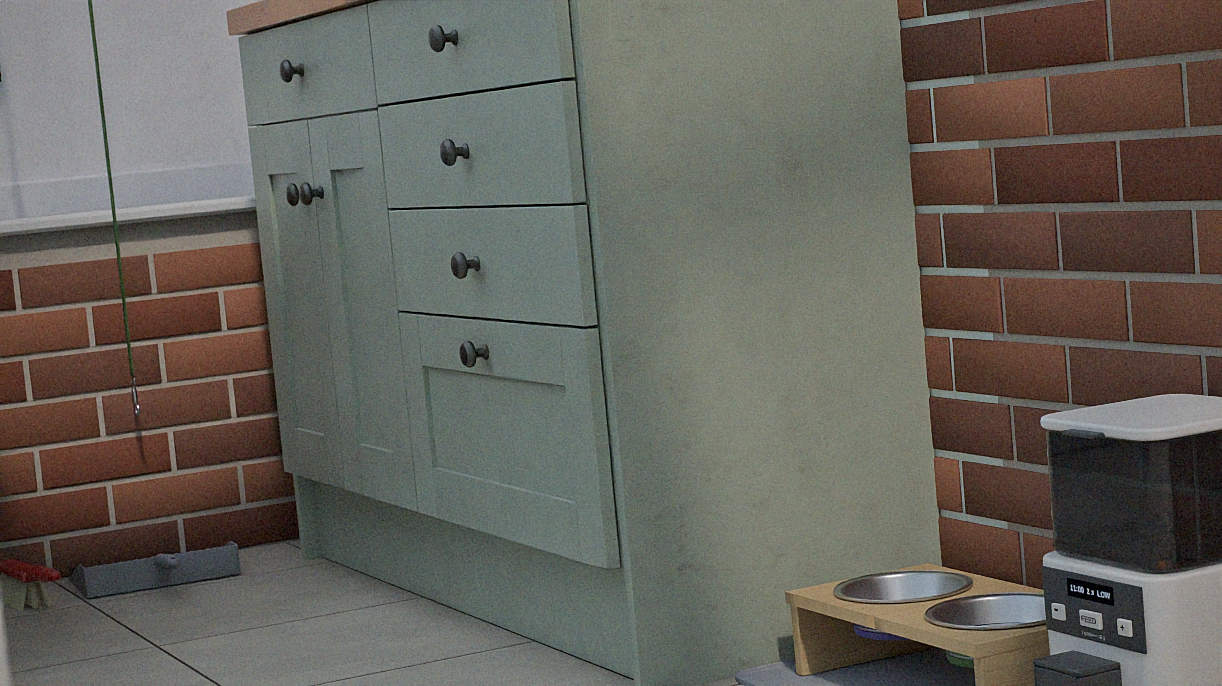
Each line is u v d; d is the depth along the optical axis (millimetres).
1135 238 2386
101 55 3845
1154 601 2084
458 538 3155
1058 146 2484
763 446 2673
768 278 2665
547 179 2623
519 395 2796
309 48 3312
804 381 2694
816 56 2681
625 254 2580
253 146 3612
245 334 3845
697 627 2644
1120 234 2407
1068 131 2464
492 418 2883
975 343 2671
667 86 2594
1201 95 2267
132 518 3774
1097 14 2396
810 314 2693
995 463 2673
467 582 3146
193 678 2922
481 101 2768
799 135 2675
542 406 2737
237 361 3841
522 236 2708
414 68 2951
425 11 2893
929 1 2668
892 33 2726
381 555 3454
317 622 3203
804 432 2697
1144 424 2104
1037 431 2583
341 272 3313
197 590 3529
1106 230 2427
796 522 2698
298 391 3587
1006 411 2633
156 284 3778
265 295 3858
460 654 2919
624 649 2711
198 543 3825
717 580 2653
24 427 3687
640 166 2584
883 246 2735
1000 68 2559
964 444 2717
